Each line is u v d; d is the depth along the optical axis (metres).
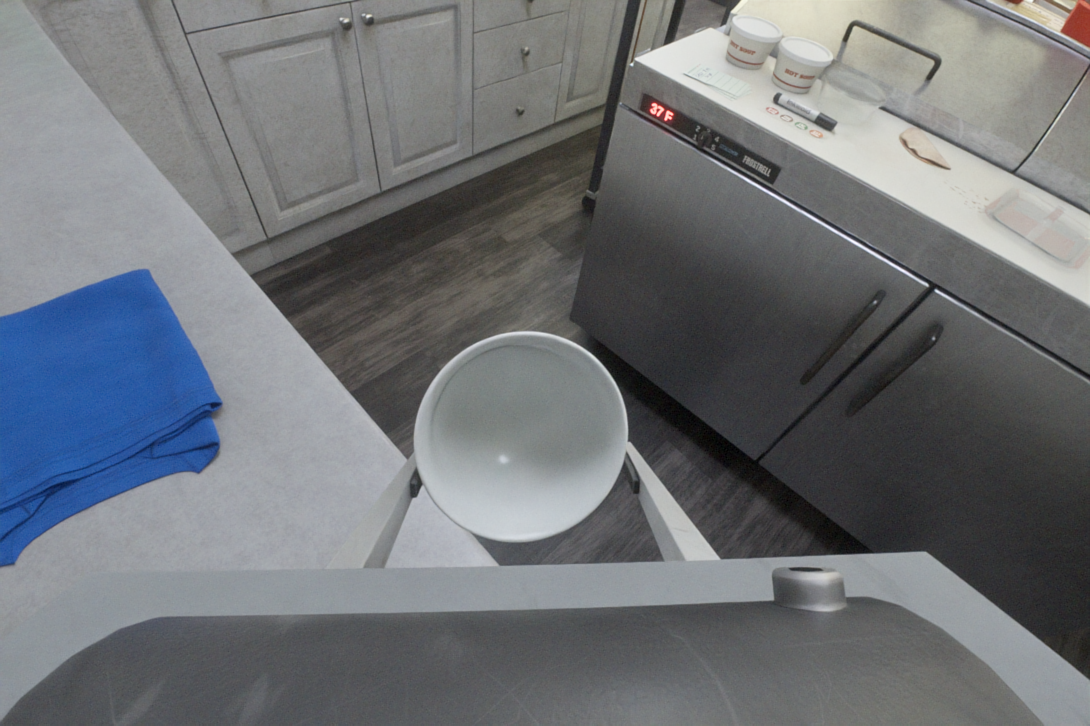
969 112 0.926
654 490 0.152
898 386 0.969
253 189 1.473
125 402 0.392
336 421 0.416
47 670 0.056
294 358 0.444
